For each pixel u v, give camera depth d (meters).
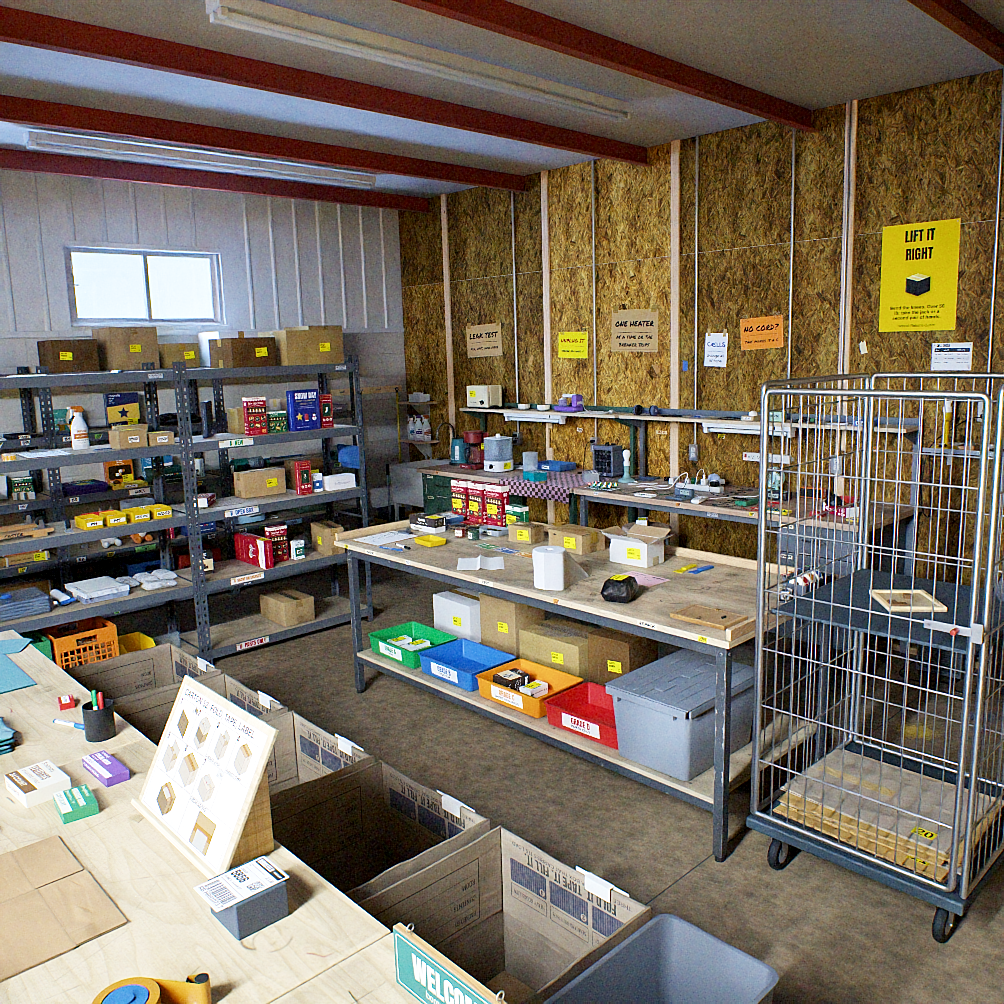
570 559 3.561
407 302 8.054
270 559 5.393
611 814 3.400
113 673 3.792
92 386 6.266
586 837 3.245
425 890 2.180
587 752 3.463
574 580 3.603
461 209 7.340
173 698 3.413
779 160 5.216
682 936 1.850
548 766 3.810
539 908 2.282
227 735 1.928
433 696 4.624
